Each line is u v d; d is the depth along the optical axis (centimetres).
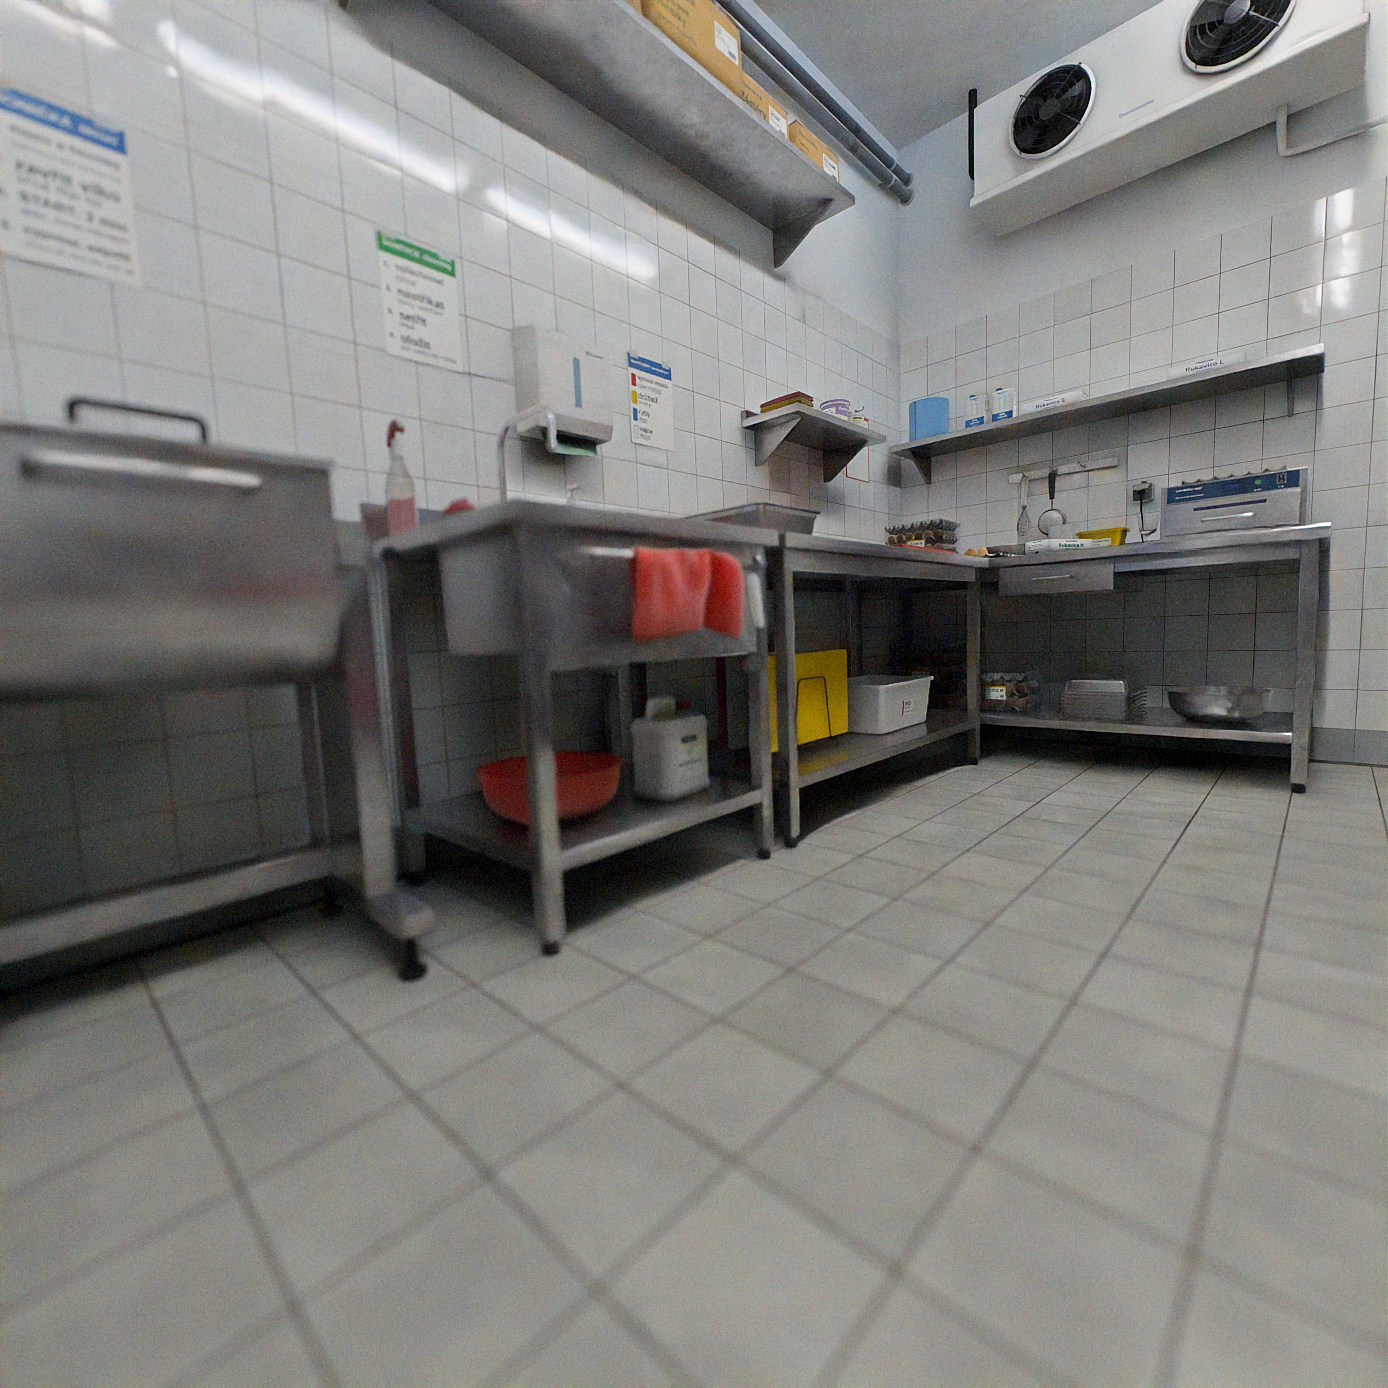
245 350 147.1
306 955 135.0
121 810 134.9
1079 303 303.3
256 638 109.9
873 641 354.1
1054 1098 86.3
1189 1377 54.3
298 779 158.0
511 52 188.3
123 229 131.4
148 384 135.4
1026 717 279.6
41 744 126.1
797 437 286.7
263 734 152.4
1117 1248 65.6
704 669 259.2
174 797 141.0
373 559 126.2
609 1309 61.8
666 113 212.8
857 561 206.6
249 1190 77.0
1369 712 251.9
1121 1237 66.7
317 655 119.0
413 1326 61.0
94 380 129.5
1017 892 151.2
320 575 113.8
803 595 305.7
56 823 128.0
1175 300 279.6
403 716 167.4
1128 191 287.2
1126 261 290.1
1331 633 256.9
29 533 88.3
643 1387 55.3
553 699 209.1
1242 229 263.1
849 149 310.9
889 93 314.9
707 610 147.0
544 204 200.1
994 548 312.1
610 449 221.7
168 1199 76.2
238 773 149.2
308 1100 91.9
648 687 238.2
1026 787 243.5
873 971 119.6
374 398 167.1
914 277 354.0
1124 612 303.1
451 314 180.1
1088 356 302.9
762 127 220.5
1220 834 184.2
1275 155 254.9
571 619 129.7
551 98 201.0
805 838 195.8
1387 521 243.8
